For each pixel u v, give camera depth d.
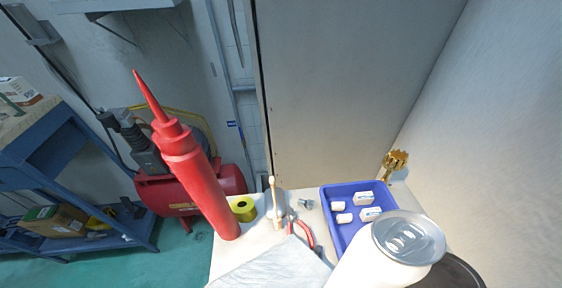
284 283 0.261
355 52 0.259
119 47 0.705
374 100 0.317
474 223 0.254
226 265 0.289
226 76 0.789
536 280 0.198
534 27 0.178
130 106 0.843
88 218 1.260
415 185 0.353
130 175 1.163
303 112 0.320
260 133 1.055
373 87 0.299
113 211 1.299
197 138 0.878
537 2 0.174
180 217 1.288
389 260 0.094
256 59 0.254
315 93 0.297
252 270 0.274
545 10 0.170
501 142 0.214
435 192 0.310
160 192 1.047
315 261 0.263
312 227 0.323
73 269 1.281
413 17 0.236
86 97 0.825
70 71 0.747
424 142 0.320
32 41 0.622
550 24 0.168
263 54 0.250
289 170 0.428
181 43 0.715
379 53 0.263
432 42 0.259
